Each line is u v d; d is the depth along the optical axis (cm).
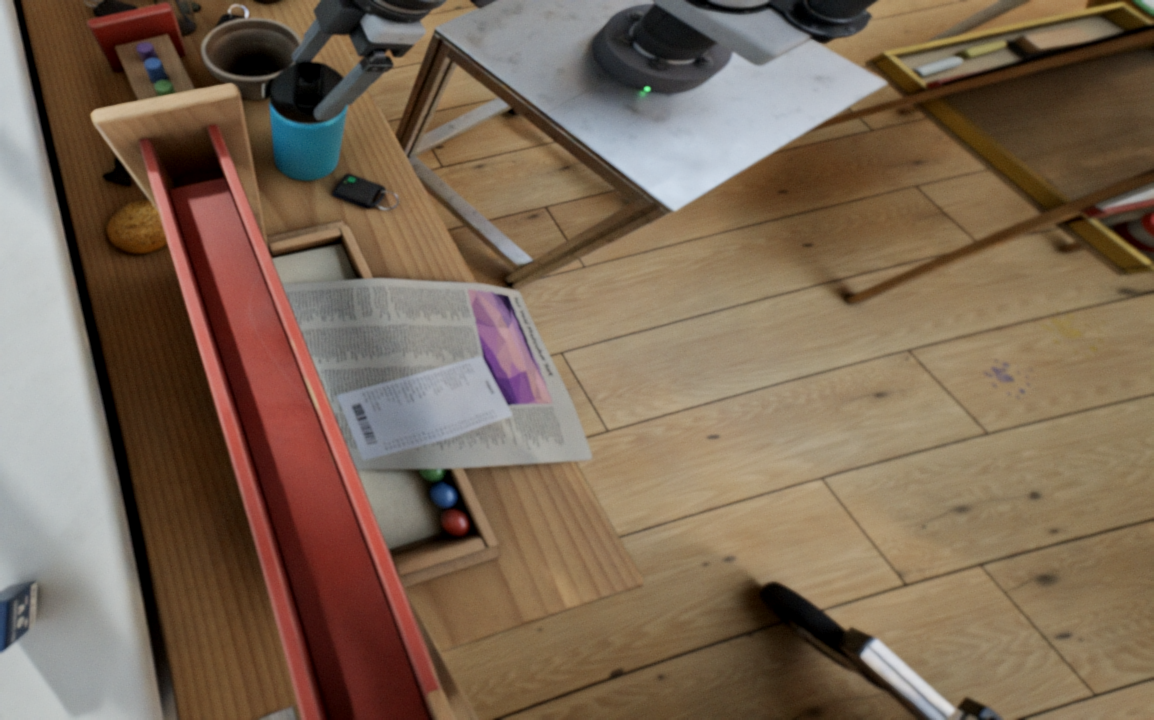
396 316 65.4
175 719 61.2
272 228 75.0
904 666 99.6
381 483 59.5
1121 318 144.9
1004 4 158.7
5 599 37.5
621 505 124.5
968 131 115.0
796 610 108.8
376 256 73.2
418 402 60.9
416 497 59.1
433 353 64.3
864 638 101.5
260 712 53.1
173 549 58.5
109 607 40.8
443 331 66.4
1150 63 125.6
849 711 111.0
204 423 63.9
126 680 39.1
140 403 64.9
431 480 58.4
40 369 48.1
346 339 64.9
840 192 160.2
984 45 125.5
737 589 118.4
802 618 107.9
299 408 27.8
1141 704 113.1
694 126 90.9
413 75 178.5
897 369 138.3
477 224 140.6
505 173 162.5
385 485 59.4
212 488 61.0
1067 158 114.7
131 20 76.8
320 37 59.1
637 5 97.1
